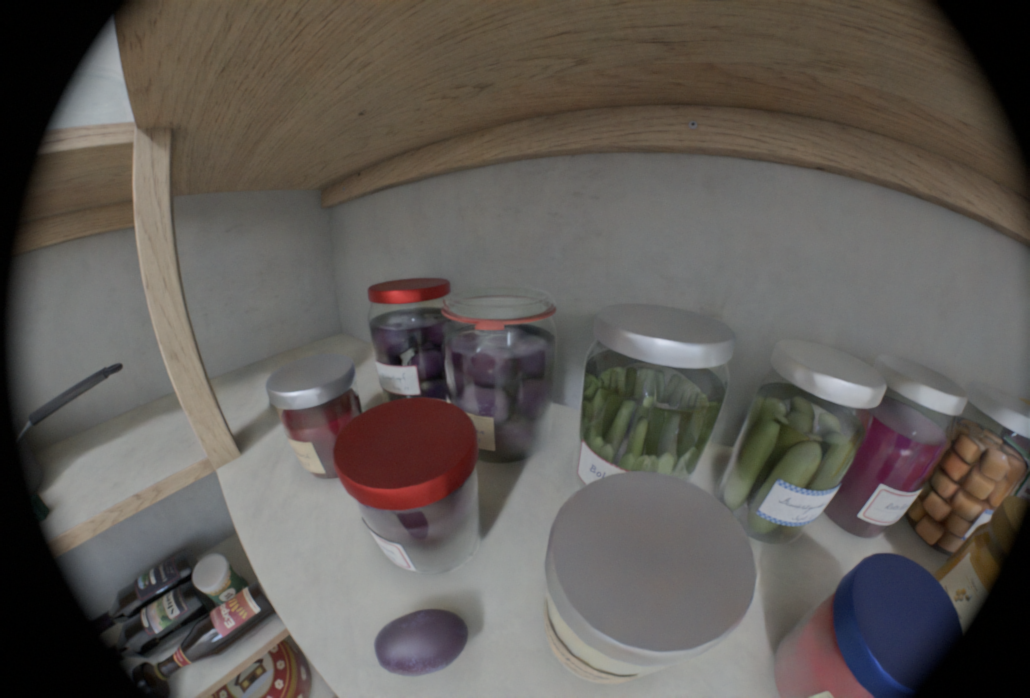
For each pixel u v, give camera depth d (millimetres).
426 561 130
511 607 125
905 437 93
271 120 156
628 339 150
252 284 394
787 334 207
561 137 235
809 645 51
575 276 297
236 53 67
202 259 298
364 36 97
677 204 227
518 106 216
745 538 76
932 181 79
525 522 188
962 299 90
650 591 66
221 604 195
